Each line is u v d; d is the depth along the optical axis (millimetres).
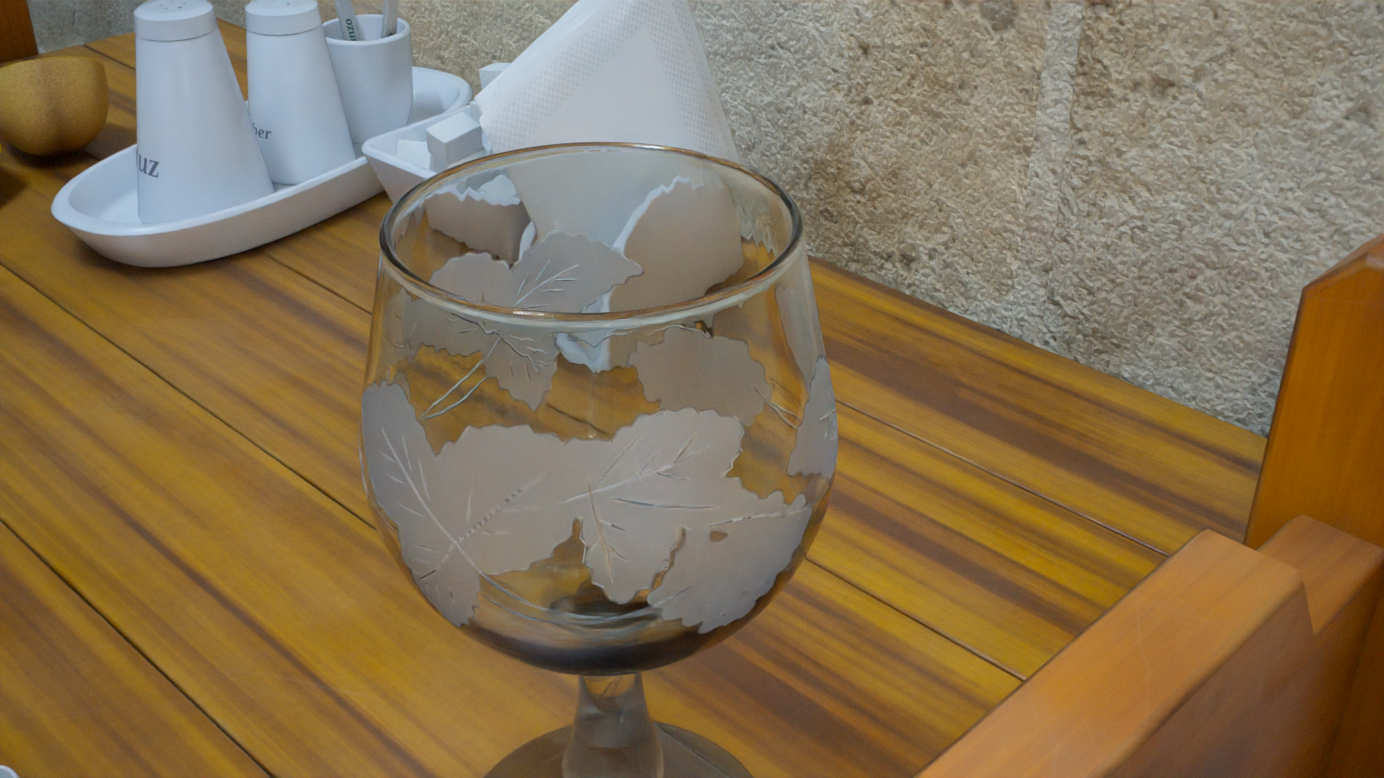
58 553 423
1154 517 439
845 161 591
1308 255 467
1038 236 539
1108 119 499
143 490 450
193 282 570
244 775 350
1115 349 532
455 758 355
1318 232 462
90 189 604
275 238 599
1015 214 542
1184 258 498
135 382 505
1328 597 301
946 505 444
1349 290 299
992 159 540
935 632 396
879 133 573
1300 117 453
